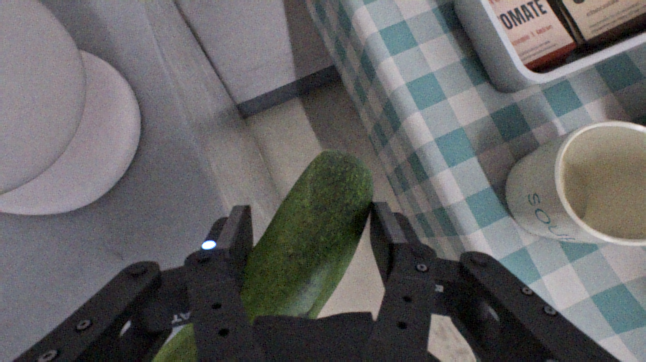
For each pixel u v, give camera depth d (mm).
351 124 1119
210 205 225
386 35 360
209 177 230
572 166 332
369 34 361
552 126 346
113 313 88
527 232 326
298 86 1073
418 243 119
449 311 112
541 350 79
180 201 225
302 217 140
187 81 311
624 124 260
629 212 286
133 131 222
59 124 157
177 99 238
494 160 338
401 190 457
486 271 104
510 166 338
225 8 642
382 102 395
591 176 320
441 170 335
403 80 351
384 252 130
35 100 145
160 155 230
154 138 232
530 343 82
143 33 246
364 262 1040
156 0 331
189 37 478
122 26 246
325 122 1118
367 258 1042
